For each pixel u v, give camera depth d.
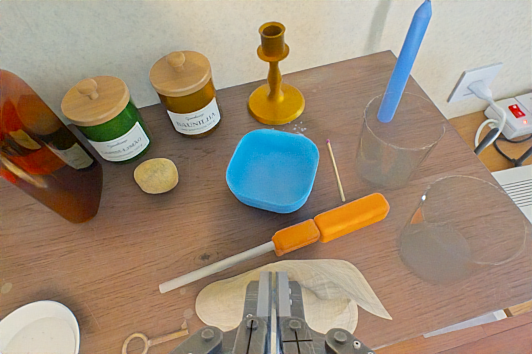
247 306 0.150
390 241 0.339
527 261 0.317
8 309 0.328
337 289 0.173
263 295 0.152
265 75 0.499
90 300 0.327
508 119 0.687
